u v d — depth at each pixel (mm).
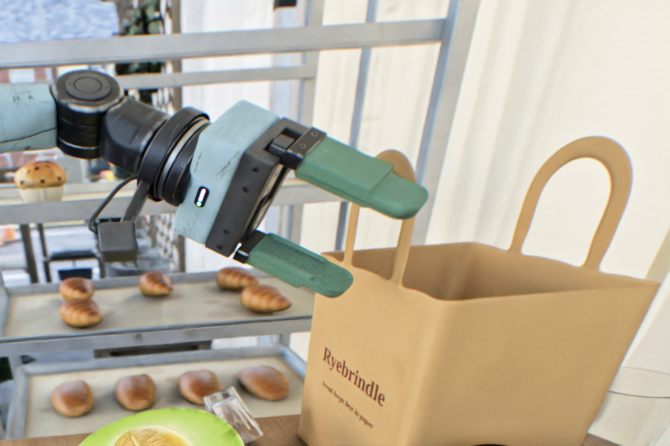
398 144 1022
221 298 1101
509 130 753
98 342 884
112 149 390
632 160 608
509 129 753
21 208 759
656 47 566
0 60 661
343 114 1190
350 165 336
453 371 401
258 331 896
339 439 555
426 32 680
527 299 372
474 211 844
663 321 606
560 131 674
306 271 418
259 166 343
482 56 794
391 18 996
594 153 410
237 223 391
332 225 1312
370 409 485
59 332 961
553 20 666
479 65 801
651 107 581
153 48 666
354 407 514
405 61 974
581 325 387
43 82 1028
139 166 392
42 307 1121
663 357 611
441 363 395
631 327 390
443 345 386
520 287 496
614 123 616
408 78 972
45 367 1345
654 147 586
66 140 404
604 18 605
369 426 491
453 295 581
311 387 607
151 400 1133
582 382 417
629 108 599
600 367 409
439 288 575
